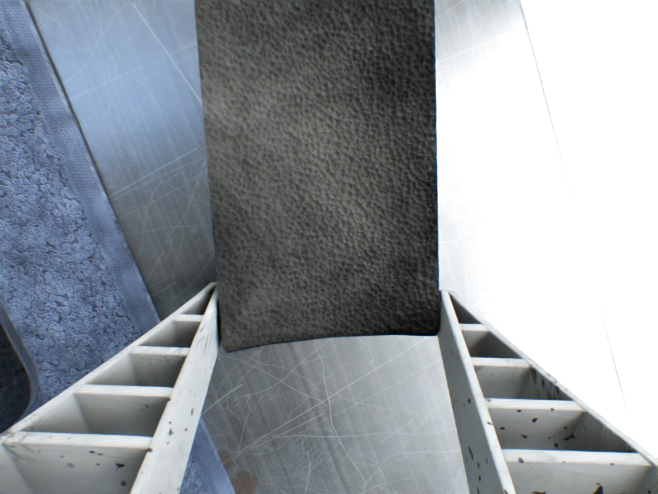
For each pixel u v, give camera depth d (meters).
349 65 0.126
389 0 0.123
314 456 0.193
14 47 0.157
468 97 0.179
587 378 0.201
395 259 0.133
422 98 0.124
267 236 0.129
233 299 0.127
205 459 0.184
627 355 1.213
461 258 0.188
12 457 0.091
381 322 0.136
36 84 0.159
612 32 1.092
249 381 0.186
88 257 0.168
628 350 1.212
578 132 1.117
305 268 0.132
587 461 0.087
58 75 0.163
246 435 0.189
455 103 0.179
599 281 1.176
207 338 0.118
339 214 0.131
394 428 0.195
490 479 0.088
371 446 0.195
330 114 0.128
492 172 0.184
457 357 0.114
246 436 0.189
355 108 0.127
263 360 0.185
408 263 0.132
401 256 0.132
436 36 0.175
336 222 0.132
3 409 0.150
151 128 0.169
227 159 0.122
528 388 0.112
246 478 0.191
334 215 0.131
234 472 0.191
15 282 0.167
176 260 0.176
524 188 0.186
